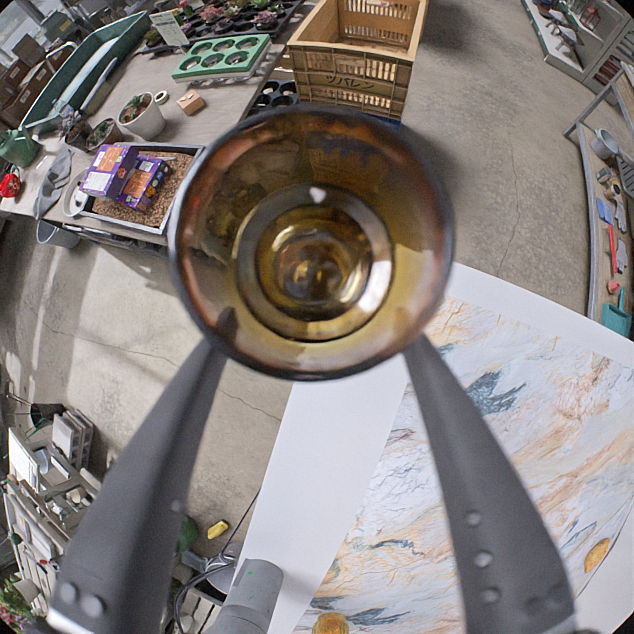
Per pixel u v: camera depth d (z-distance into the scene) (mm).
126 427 1354
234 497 1261
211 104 635
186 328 1364
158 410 62
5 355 1546
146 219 571
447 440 59
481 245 1259
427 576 409
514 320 447
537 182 1252
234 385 1314
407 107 1369
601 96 765
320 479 458
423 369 78
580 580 333
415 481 439
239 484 1266
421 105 1363
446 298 465
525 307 449
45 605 543
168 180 574
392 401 460
